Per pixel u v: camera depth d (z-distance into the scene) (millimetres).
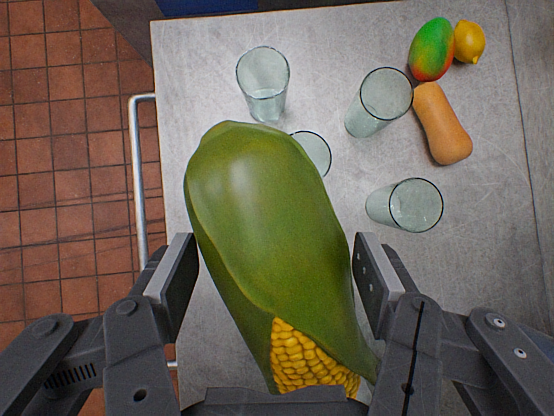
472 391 85
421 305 86
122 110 1369
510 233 489
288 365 116
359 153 490
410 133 494
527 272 486
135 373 63
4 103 1359
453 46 432
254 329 113
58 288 1323
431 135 459
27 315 1315
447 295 482
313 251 110
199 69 492
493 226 489
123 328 79
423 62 442
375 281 103
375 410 57
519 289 484
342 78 496
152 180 1356
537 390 66
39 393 83
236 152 106
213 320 472
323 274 112
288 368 117
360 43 500
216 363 469
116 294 1327
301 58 496
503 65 503
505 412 80
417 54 445
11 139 1352
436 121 449
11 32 1376
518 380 68
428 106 452
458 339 84
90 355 79
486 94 500
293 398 66
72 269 1329
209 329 471
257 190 103
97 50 1381
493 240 488
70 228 1337
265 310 105
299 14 500
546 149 458
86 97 1369
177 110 487
